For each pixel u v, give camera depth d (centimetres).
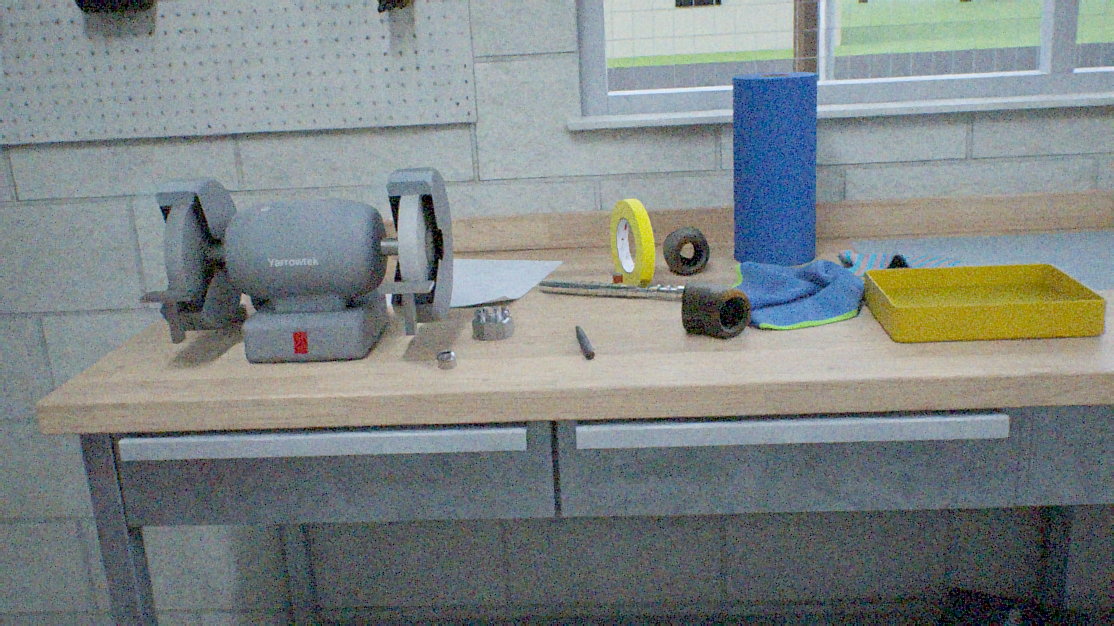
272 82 178.8
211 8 176.0
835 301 137.6
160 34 177.6
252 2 175.3
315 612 202.2
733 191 166.9
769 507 123.9
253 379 126.2
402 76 177.3
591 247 183.3
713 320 129.3
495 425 121.3
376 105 178.8
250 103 180.0
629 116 180.8
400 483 125.7
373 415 120.3
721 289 130.3
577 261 174.1
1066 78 179.0
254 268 128.7
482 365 126.6
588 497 124.8
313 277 129.0
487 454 124.1
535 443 123.3
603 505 125.0
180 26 177.1
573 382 119.4
